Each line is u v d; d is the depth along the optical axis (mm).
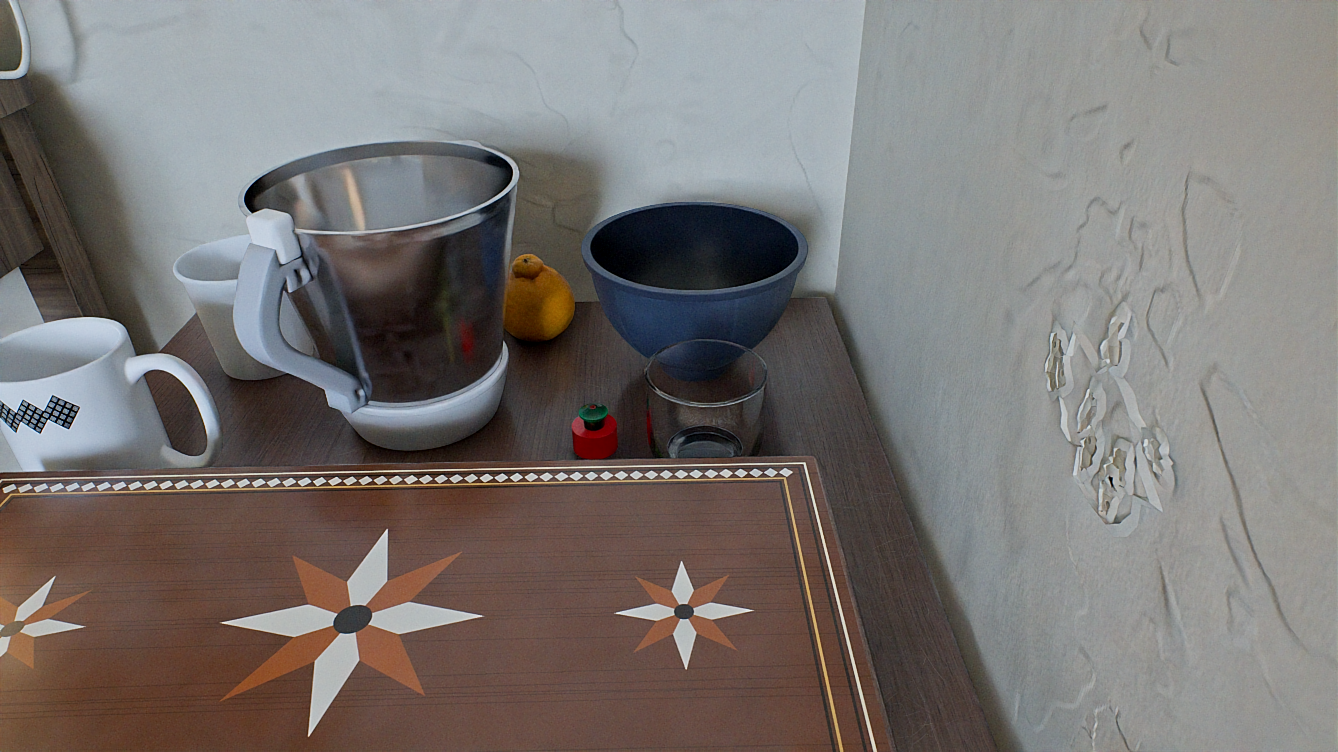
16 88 758
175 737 373
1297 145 258
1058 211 408
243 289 529
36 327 587
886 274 714
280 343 544
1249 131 278
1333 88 244
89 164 839
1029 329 442
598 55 792
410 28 777
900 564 552
